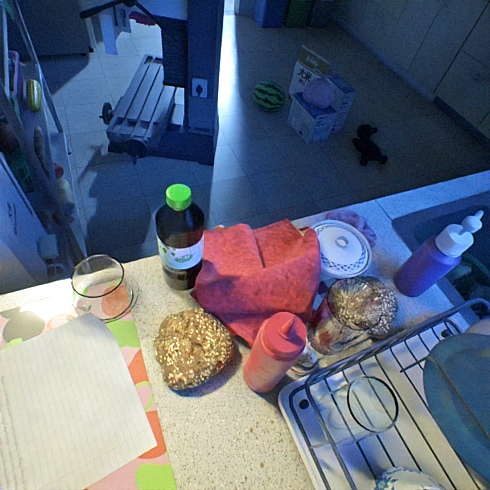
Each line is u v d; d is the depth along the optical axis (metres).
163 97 1.756
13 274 0.669
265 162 2.041
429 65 2.722
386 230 0.692
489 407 0.398
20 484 0.365
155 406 0.435
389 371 0.508
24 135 0.813
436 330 0.564
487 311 0.852
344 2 3.377
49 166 1.089
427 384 0.460
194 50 1.461
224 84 2.506
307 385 0.382
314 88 2.027
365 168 2.162
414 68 2.854
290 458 0.423
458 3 2.392
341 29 3.550
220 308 0.491
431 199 0.776
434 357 0.442
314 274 0.522
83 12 1.302
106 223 1.592
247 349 0.499
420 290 0.575
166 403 0.439
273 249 0.604
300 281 0.515
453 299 0.610
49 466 0.379
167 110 1.703
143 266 0.554
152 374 0.457
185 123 1.846
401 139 2.438
